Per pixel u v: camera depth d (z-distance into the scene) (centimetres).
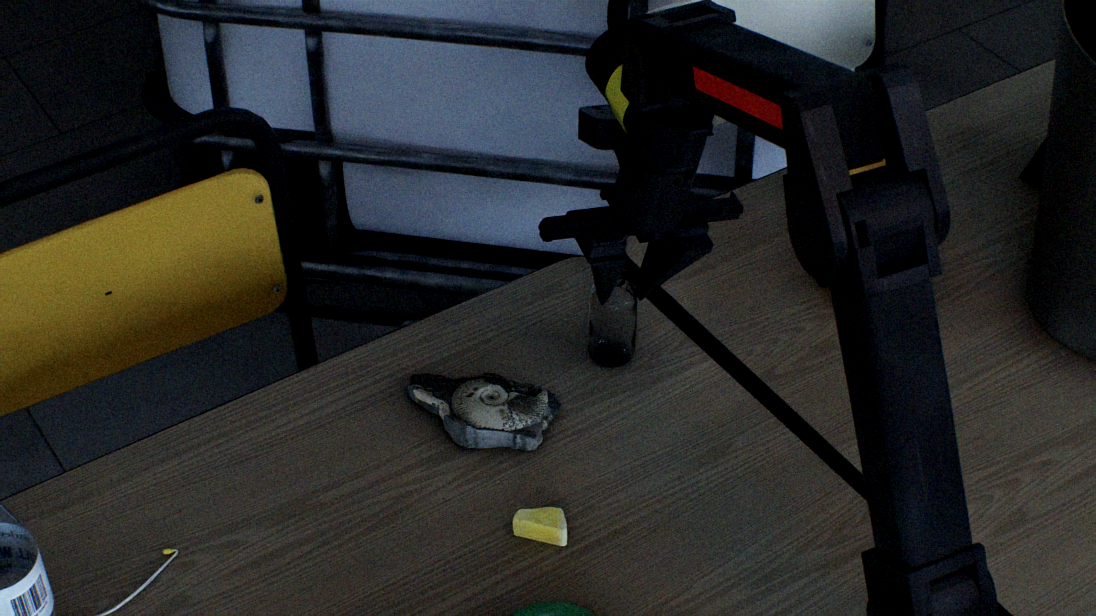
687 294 160.7
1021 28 332.3
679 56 125.9
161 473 144.7
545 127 243.1
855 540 139.0
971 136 178.4
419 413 149.8
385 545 139.0
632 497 142.6
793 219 113.4
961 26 332.5
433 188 253.7
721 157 240.7
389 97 244.8
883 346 112.3
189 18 237.9
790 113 109.6
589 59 140.5
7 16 338.3
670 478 144.1
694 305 159.6
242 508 141.9
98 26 334.6
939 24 332.9
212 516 141.2
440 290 262.0
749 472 144.5
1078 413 149.1
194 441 147.4
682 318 159.4
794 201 112.6
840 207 110.2
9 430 254.6
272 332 269.9
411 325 157.8
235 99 250.0
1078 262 147.9
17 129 310.0
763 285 161.5
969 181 172.9
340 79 244.3
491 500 142.5
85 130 309.4
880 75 110.8
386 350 155.5
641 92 131.2
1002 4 338.6
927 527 115.6
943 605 116.6
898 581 116.5
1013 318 158.0
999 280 161.9
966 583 117.4
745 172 239.8
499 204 253.4
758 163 240.5
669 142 135.0
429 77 241.3
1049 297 154.0
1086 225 144.6
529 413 146.8
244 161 256.6
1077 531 139.2
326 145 248.8
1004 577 135.9
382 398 151.1
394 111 246.2
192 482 144.0
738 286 161.4
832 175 109.3
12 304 164.0
